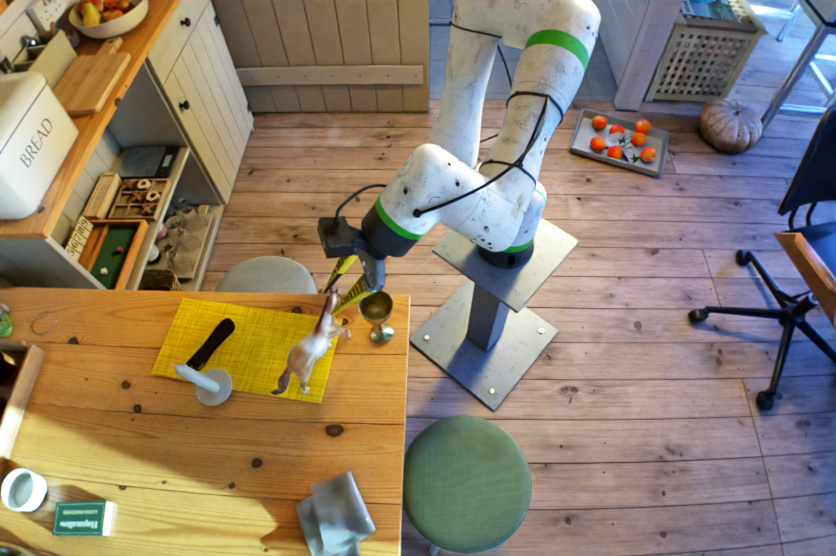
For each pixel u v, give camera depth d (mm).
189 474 914
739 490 1537
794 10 2739
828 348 1671
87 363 1039
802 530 1449
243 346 1057
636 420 1683
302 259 2074
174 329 1081
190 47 1757
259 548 844
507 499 1116
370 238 807
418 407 1726
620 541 1474
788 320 1719
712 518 1495
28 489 881
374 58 2280
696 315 1842
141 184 1693
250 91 2455
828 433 1620
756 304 1916
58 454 929
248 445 945
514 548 1476
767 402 1644
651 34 2161
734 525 1478
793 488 1527
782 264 2018
